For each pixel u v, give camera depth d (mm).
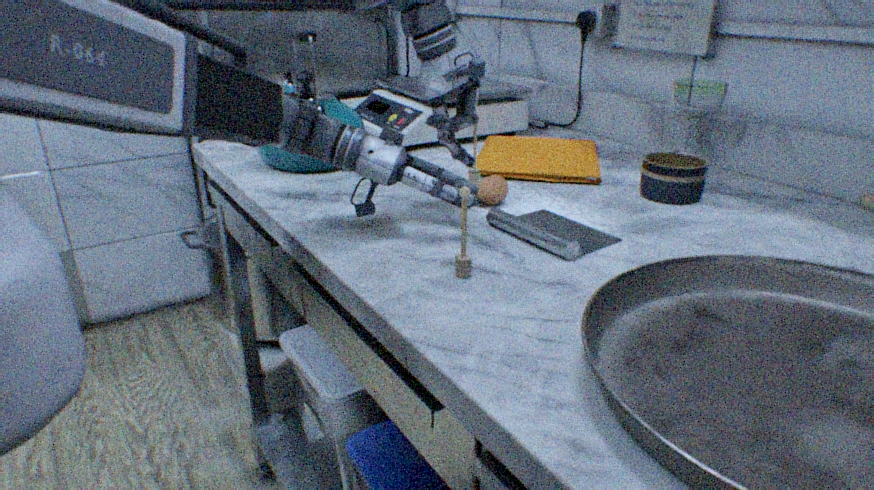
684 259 673
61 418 1847
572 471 434
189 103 526
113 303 2350
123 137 2174
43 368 294
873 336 597
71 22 403
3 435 280
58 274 308
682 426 476
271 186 1026
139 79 467
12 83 368
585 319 550
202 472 1643
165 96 497
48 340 297
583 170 1055
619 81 1325
